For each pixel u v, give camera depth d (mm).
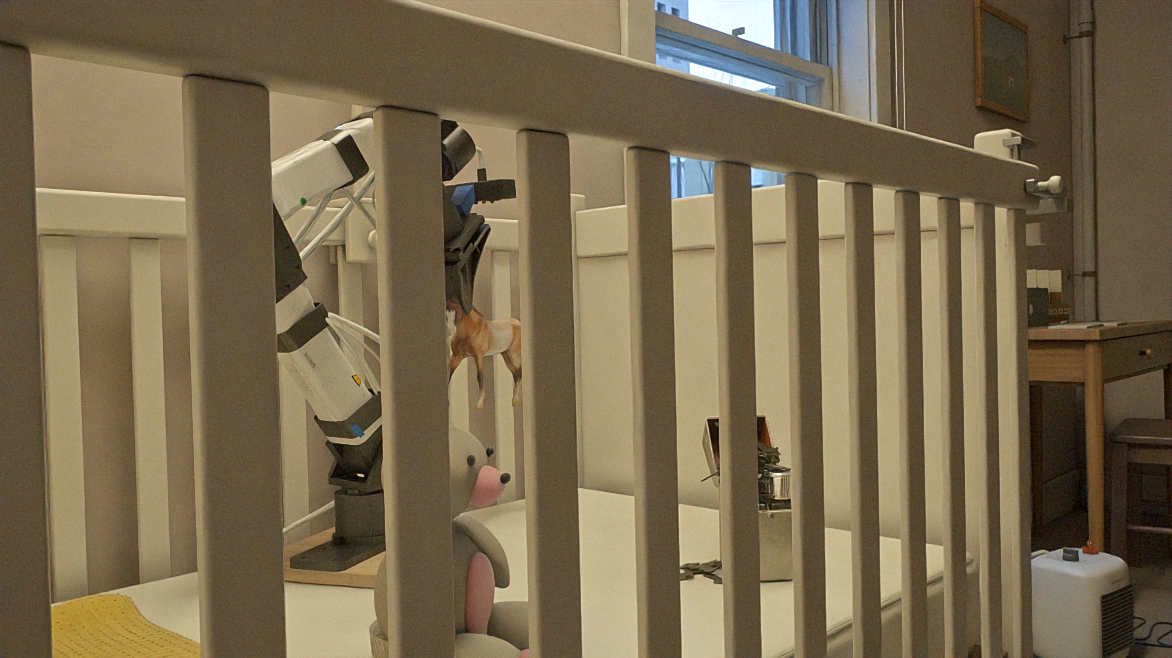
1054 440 3534
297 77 385
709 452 1089
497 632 789
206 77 365
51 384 1022
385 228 425
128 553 1127
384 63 415
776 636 827
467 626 743
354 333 1296
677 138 565
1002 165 943
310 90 395
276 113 1267
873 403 758
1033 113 3386
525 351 491
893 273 1198
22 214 318
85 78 1094
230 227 371
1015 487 997
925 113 2734
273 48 377
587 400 1585
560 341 502
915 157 800
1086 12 3559
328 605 947
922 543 822
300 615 918
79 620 851
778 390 1323
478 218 1234
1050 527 3379
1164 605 2502
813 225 692
